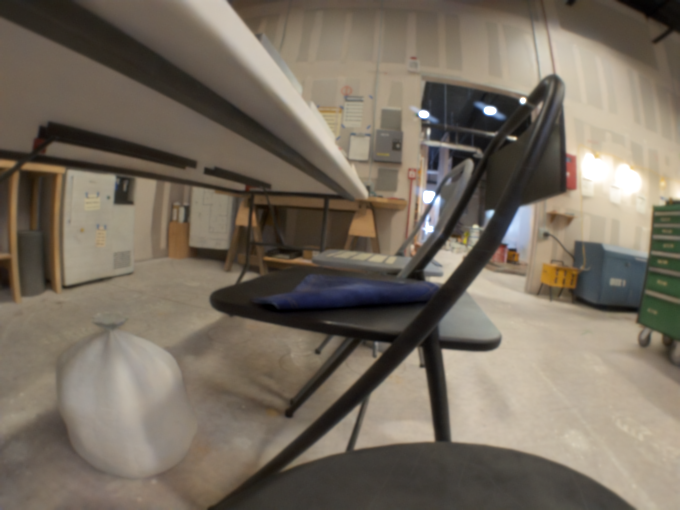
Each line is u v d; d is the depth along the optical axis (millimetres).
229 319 1524
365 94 3075
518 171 238
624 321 1880
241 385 908
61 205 1339
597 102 2553
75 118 268
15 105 175
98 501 308
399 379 1069
